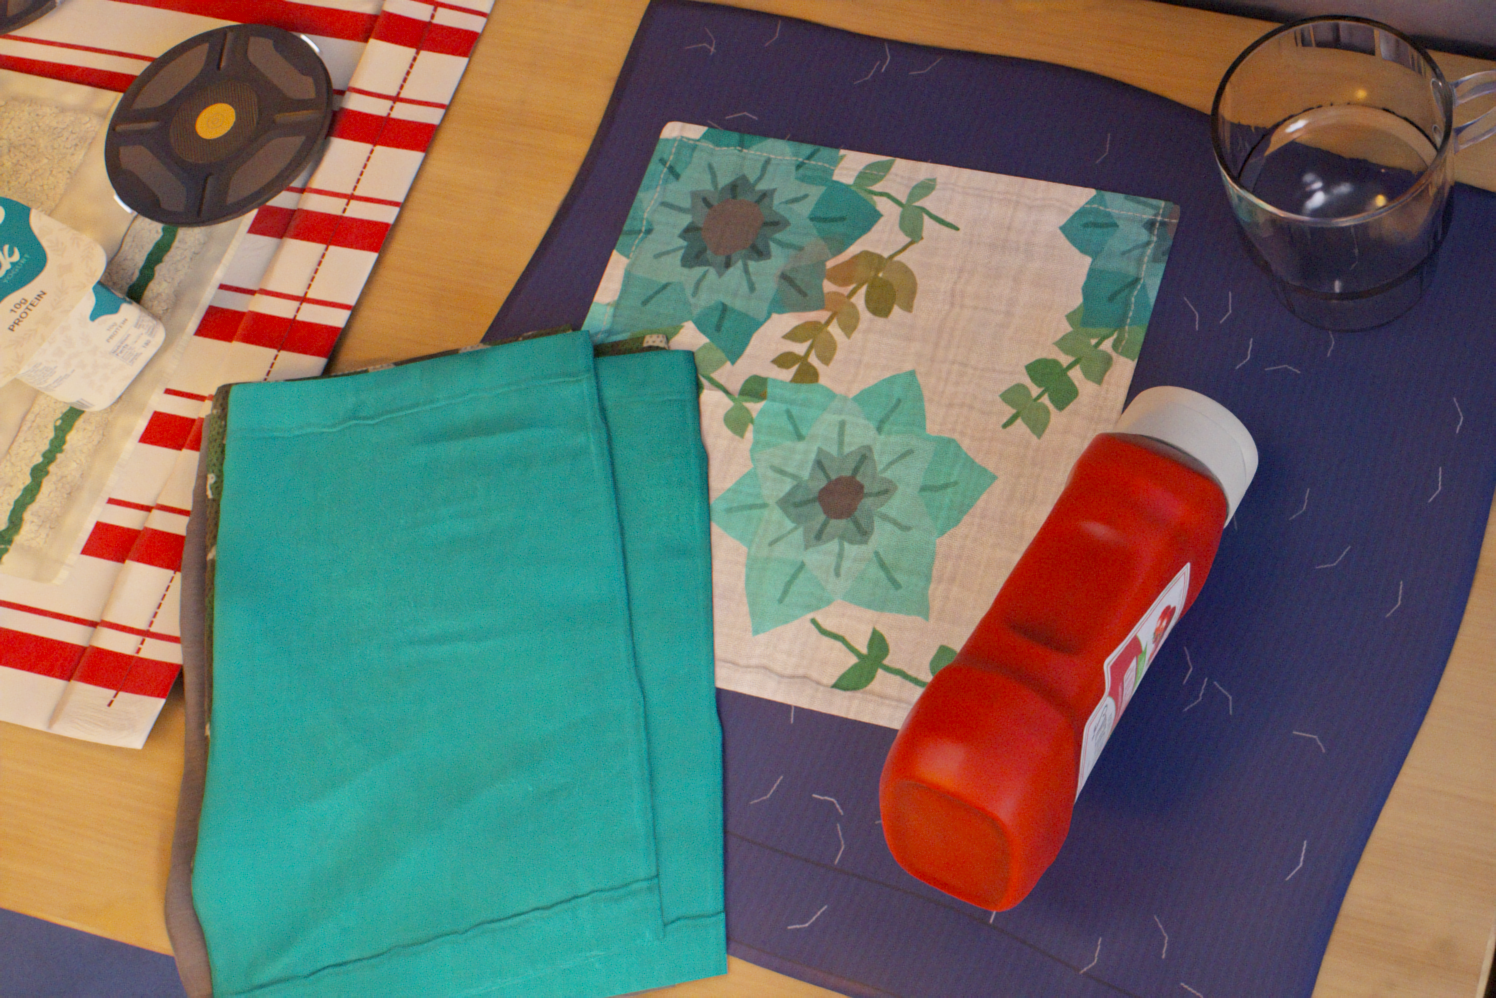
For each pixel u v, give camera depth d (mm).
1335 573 568
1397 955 526
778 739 561
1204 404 541
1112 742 553
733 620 575
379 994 529
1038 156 630
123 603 590
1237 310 603
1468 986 521
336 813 548
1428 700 551
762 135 641
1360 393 589
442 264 632
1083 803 547
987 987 529
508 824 543
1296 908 531
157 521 600
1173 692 558
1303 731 550
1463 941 526
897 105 641
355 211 639
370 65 659
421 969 531
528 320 620
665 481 586
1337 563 569
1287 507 577
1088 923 534
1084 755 475
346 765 554
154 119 650
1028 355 601
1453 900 530
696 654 567
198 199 635
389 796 549
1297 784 544
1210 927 531
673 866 542
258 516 579
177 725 577
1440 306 598
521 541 575
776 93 646
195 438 611
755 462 594
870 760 557
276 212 643
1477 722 549
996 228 619
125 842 565
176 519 600
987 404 596
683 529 581
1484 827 537
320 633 568
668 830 546
